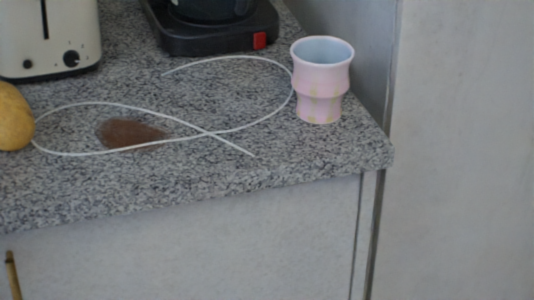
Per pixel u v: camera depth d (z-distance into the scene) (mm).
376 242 1356
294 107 1168
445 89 1231
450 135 1280
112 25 1353
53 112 1144
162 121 1132
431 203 1344
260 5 1327
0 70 1184
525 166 1367
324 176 1087
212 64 1257
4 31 1147
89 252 1088
